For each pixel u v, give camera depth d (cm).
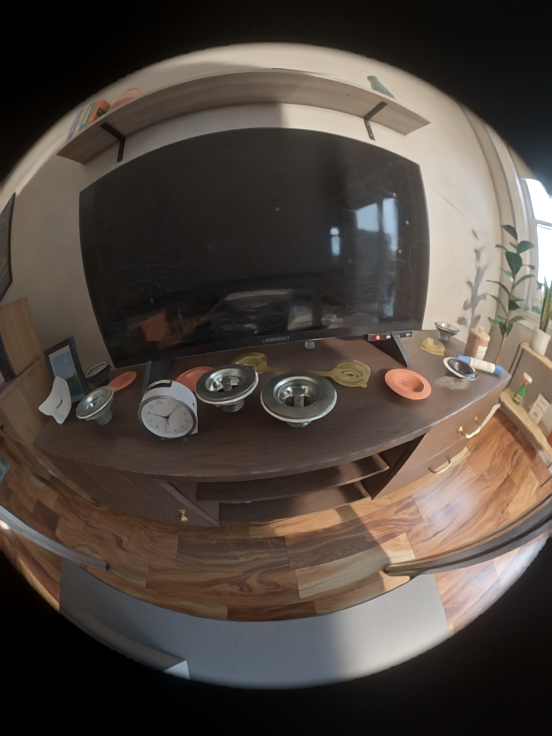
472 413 29.8
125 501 33.7
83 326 52.4
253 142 19.3
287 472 23.8
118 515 50.1
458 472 51.5
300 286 38.2
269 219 30.2
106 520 45.2
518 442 38.9
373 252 34.7
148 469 22.9
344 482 38.0
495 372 29.5
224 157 21.0
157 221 26.7
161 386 25.9
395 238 32.6
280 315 41.1
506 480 28.9
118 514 50.6
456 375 32.3
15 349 21.9
